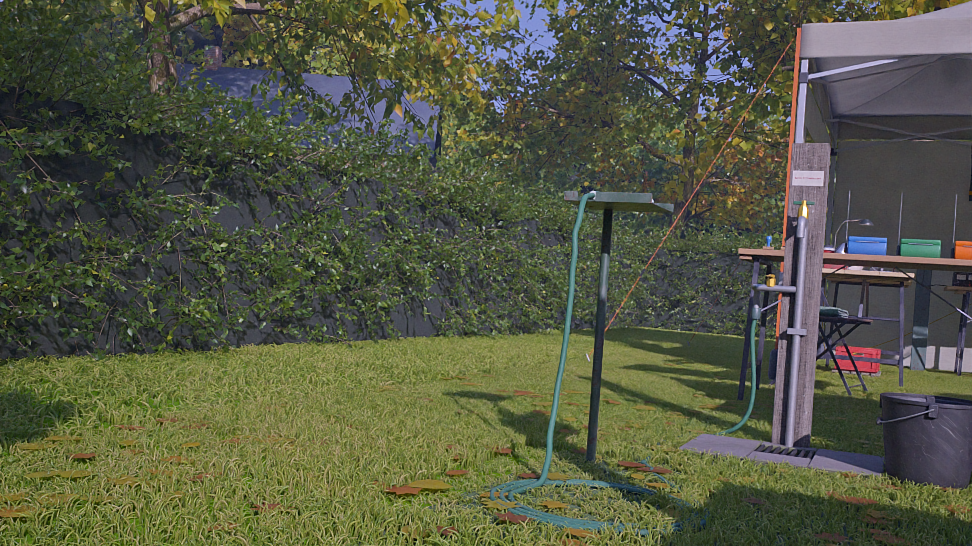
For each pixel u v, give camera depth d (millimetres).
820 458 2957
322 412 3111
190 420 2837
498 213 8886
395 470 2239
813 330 3172
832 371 7052
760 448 3076
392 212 7056
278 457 2296
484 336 8615
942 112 8410
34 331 4202
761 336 5089
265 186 5588
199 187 5120
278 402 3293
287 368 4470
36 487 1939
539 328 9556
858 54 5930
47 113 3951
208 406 3147
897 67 7474
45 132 3904
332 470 2301
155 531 1660
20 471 2046
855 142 8800
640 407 4000
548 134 31978
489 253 8431
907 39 5820
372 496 1945
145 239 4780
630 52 25507
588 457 2724
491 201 8117
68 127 4301
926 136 8515
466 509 2005
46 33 3780
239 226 5448
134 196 4370
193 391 3411
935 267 4548
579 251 11169
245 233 5501
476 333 8326
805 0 21817
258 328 5668
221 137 5188
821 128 7877
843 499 2354
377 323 6956
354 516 1804
